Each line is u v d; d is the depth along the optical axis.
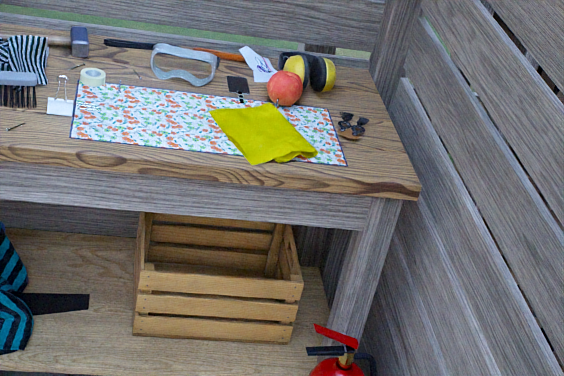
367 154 2.000
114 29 2.285
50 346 2.166
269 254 2.500
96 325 2.257
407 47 2.335
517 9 1.733
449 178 1.988
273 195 1.935
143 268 2.146
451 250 1.941
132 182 1.875
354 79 2.325
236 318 2.362
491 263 1.744
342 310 2.130
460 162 1.936
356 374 2.102
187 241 2.461
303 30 2.347
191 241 2.463
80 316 2.274
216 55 2.264
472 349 1.793
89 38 2.228
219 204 1.931
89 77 2.009
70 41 2.137
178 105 2.020
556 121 1.546
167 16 2.282
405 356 2.155
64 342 2.186
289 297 2.232
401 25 2.299
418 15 2.290
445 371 1.937
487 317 1.740
